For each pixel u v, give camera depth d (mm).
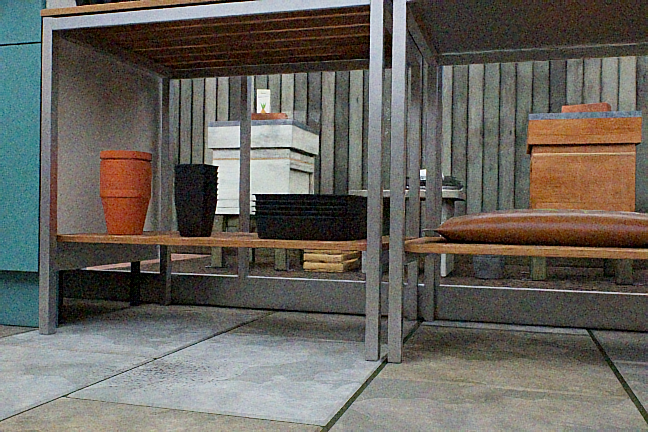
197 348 1453
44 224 1583
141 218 1669
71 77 1716
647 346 1553
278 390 1116
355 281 2000
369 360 1352
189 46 1857
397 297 1334
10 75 1632
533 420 972
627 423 964
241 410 999
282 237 1503
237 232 2029
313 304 2027
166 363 1304
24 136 1620
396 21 1334
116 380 1166
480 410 1018
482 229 1402
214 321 1818
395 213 1335
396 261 1335
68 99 1706
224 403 1035
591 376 1252
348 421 954
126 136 1963
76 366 1269
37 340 1515
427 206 1878
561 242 1369
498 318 1867
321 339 1586
